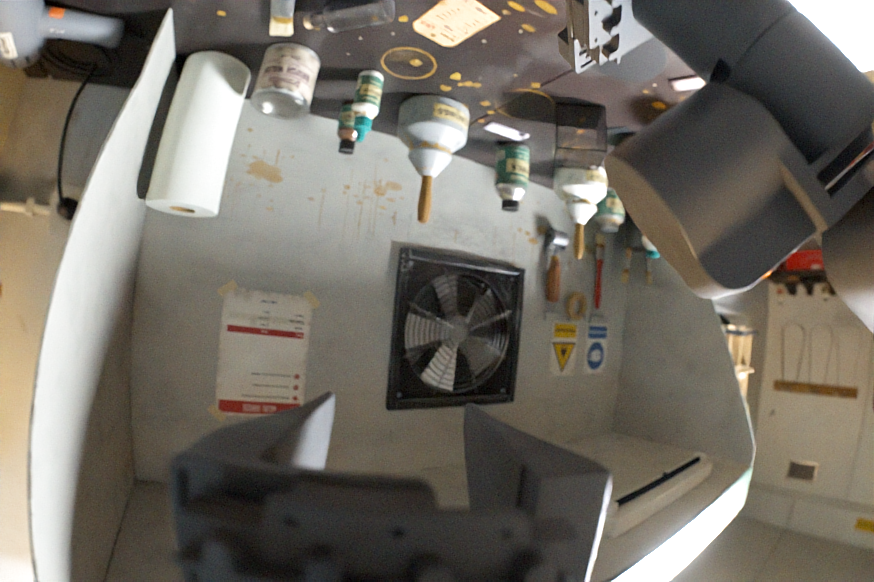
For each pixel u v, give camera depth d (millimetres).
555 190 809
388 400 698
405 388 730
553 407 947
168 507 425
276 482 71
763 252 103
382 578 61
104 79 452
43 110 425
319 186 648
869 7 174
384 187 713
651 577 444
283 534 60
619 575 393
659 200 111
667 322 993
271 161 602
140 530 351
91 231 278
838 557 1379
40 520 150
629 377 1074
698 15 112
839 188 89
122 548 303
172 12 337
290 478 72
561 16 356
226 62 443
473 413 143
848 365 1831
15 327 412
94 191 269
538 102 551
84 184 484
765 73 102
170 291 516
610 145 659
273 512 60
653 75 421
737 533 2036
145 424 483
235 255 573
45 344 196
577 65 193
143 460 475
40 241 442
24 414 410
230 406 559
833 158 92
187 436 519
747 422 753
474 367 848
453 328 779
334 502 64
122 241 392
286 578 56
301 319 628
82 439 262
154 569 292
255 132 585
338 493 70
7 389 395
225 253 564
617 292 1098
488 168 844
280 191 611
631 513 505
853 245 102
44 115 428
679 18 120
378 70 499
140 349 487
